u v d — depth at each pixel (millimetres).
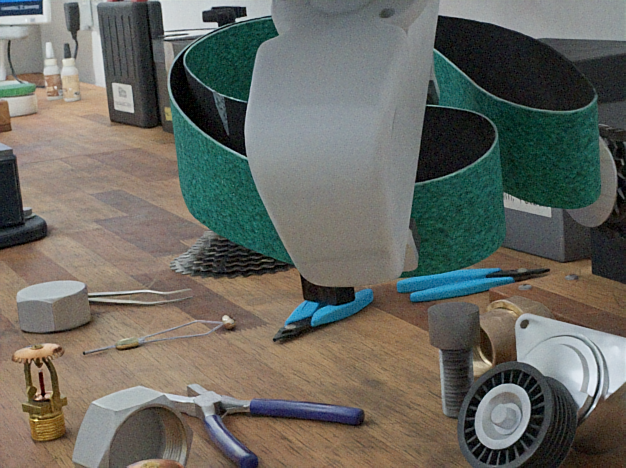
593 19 1322
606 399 656
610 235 897
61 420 783
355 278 472
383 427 758
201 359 913
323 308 981
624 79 1088
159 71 2079
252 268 1143
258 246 600
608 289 939
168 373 888
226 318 977
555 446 643
